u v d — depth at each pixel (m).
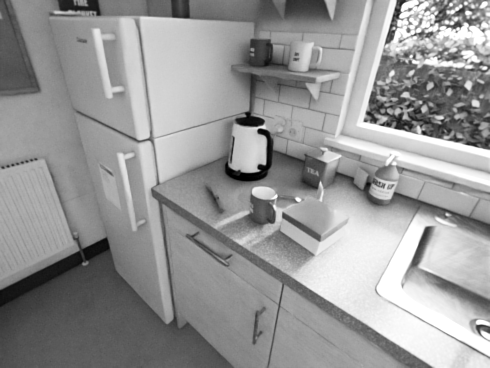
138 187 1.054
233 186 1.027
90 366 1.306
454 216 0.896
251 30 1.128
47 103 1.387
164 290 1.325
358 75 1.030
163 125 0.973
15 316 1.513
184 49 0.925
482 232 0.830
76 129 1.535
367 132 1.082
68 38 0.993
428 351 0.518
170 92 0.945
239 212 0.886
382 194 0.927
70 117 1.490
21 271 1.592
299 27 1.043
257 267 0.808
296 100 1.156
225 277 0.953
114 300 1.619
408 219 0.880
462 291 0.849
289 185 1.047
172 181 1.046
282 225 0.797
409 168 0.933
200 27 0.940
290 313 0.785
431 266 0.908
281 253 0.731
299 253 0.733
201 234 0.957
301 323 0.765
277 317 0.845
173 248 1.156
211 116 1.135
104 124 1.093
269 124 1.294
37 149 1.428
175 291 1.321
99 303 1.599
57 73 1.373
